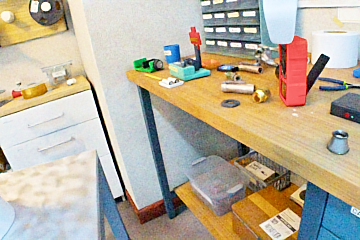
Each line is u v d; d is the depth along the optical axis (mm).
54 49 1430
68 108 1220
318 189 350
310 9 861
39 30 1333
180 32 1146
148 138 1241
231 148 1563
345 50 655
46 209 388
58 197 416
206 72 770
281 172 1250
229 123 468
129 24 1018
